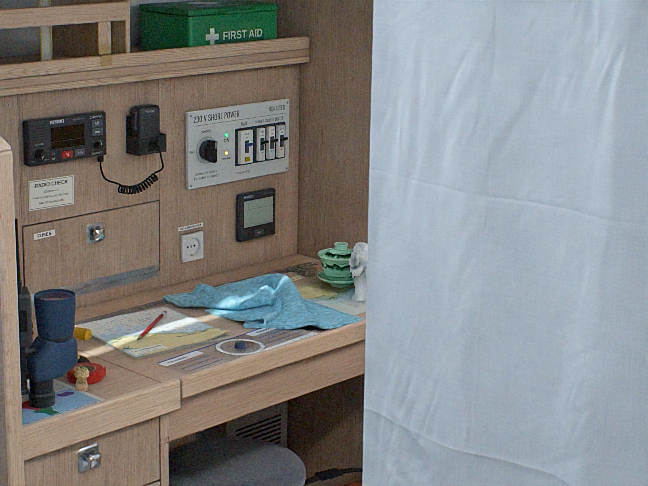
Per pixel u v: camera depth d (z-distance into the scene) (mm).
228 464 2846
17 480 2094
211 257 3048
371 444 1641
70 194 2738
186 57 2849
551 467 1464
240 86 3015
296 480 2820
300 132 3174
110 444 2309
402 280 1550
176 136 2909
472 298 1475
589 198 1368
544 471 1471
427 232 1508
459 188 1462
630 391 1384
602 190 1352
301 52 3089
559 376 1436
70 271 2772
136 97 2813
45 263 2724
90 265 2806
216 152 2946
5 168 1974
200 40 2911
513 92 1407
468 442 1513
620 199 1342
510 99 1410
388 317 1582
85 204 2770
